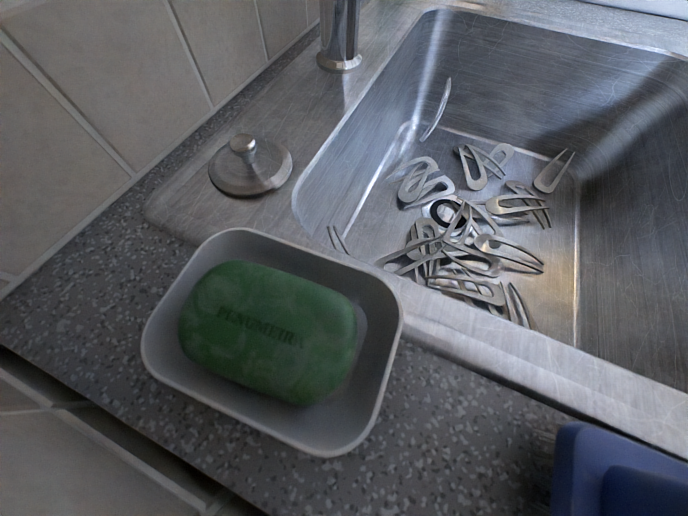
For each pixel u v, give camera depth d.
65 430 0.116
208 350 0.108
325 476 0.118
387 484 0.117
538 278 0.358
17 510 0.074
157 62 0.182
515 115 0.444
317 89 0.261
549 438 0.120
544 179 0.450
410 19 0.345
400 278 0.164
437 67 0.436
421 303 0.156
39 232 0.158
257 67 0.271
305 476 0.118
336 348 0.106
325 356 0.105
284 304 0.113
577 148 0.443
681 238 0.260
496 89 0.427
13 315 0.148
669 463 0.095
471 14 0.371
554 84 0.392
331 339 0.107
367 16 0.345
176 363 0.126
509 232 0.394
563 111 0.413
